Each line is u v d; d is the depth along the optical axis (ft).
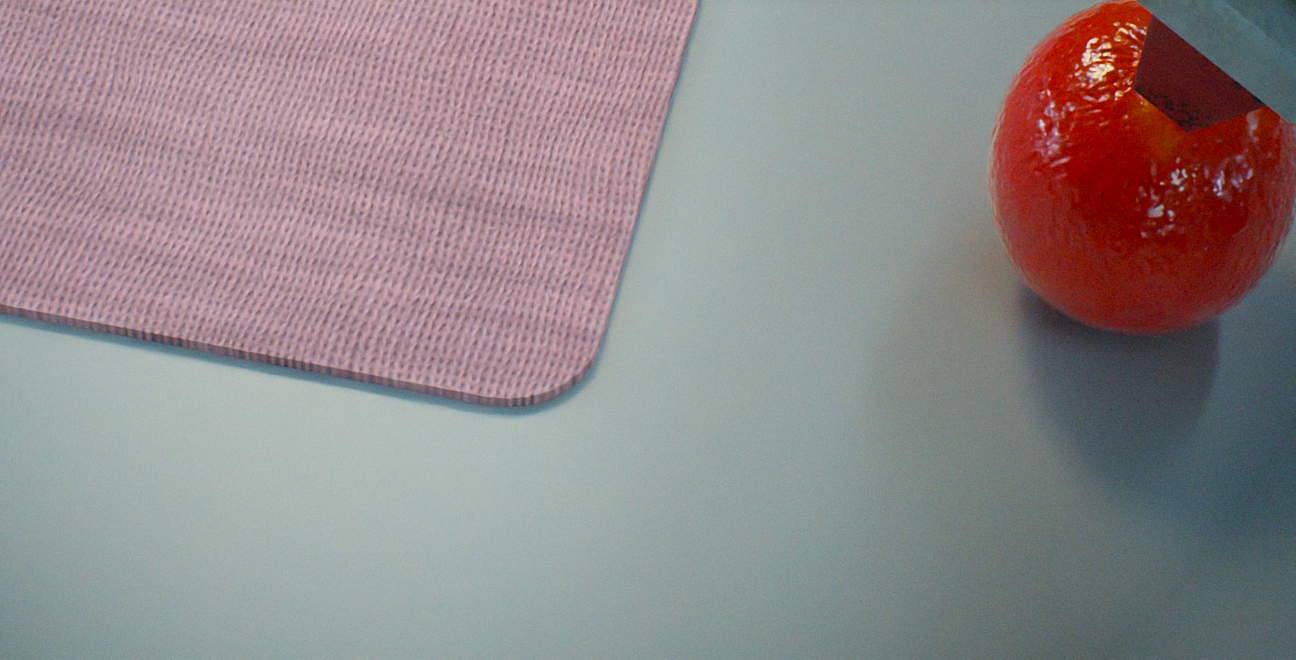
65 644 2.025
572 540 2.076
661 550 2.071
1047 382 2.159
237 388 2.154
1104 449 2.123
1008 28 2.368
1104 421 2.138
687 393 2.152
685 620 2.037
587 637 2.029
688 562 2.065
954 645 2.026
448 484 2.104
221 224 2.234
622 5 2.370
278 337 2.171
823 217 2.251
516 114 2.301
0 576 2.057
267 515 2.088
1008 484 2.105
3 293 2.195
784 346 2.178
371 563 2.064
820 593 2.050
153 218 2.238
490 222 2.236
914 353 2.174
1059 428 2.134
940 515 2.089
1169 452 2.122
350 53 2.338
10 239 2.225
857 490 2.102
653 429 2.133
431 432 2.131
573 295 2.195
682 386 2.156
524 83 2.320
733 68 2.341
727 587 2.053
